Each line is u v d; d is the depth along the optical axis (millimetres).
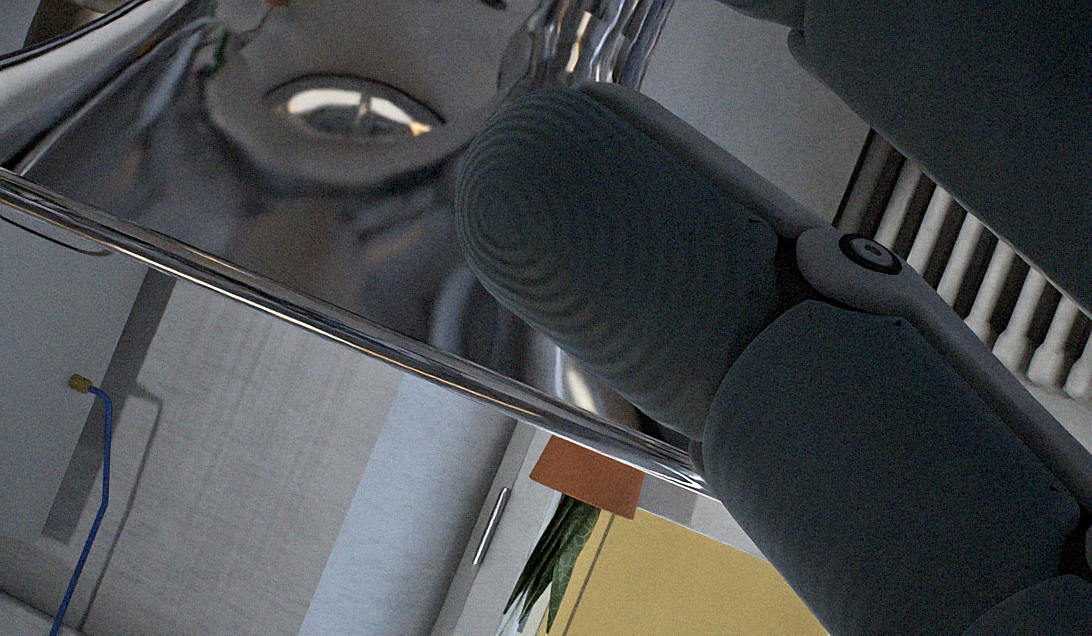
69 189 206
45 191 204
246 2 232
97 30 237
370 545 3149
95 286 3067
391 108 225
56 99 221
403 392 3094
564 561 3070
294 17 230
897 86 131
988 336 2886
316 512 3091
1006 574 126
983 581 126
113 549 3191
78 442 3240
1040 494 128
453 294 212
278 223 209
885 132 135
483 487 3352
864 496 131
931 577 128
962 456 130
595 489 3034
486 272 149
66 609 3201
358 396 3099
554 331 147
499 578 3310
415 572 3271
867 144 3030
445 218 219
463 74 230
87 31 238
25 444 3050
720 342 140
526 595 3108
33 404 3038
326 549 3077
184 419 3186
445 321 208
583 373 215
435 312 209
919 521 129
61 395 3080
